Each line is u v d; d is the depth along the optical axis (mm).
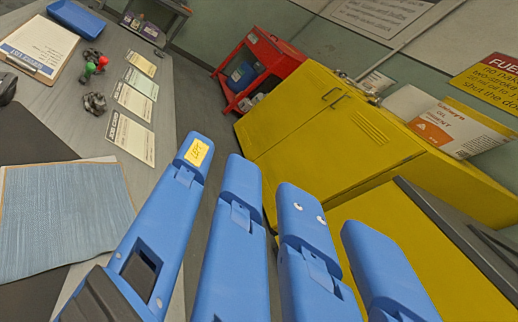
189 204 72
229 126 2272
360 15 2099
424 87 1453
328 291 56
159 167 537
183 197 74
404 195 946
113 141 541
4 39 676
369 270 64
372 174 1105
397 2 1862
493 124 986
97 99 598
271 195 1508
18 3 2523
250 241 64
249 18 2841
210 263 57
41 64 653
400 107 1349
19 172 395
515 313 644
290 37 2755
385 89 1537
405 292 59
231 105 2351
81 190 414
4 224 330
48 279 305
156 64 977
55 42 778
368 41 1917
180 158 94
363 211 1034
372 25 1952
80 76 692
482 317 682
